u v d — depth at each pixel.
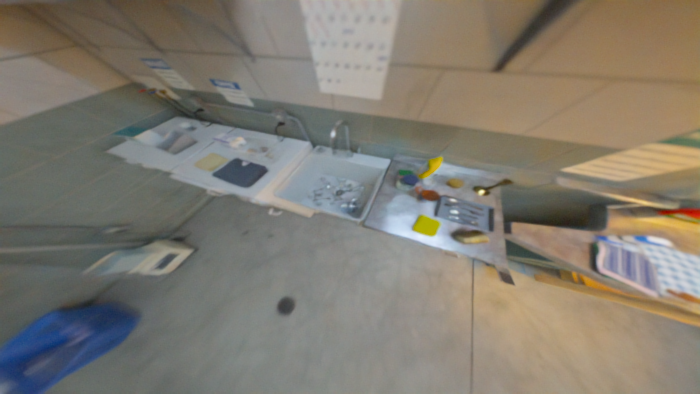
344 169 1.021
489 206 0.643
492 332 1.014
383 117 0.609
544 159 0.566
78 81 0.790
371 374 0.926
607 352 0.943
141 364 0.987
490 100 0.432
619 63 0.299
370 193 1.088
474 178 0.763
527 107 0.421
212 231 1.506
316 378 0.925
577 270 0.529
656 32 0.256
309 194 1.103
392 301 1.130
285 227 1.503
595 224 0.618
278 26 0.416
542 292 1.128
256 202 0.966
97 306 1.116
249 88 0.683
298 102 0.674
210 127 1.049
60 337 1.030
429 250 1.329
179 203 1.446
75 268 1.041
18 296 0.892
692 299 0.423
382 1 0.315
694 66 0.276
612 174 0.539
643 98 0.335
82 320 0.975
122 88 0.914
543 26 0.263
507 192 0.852
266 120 0.898
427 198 0.687
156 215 1.327
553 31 0.286
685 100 0.319
